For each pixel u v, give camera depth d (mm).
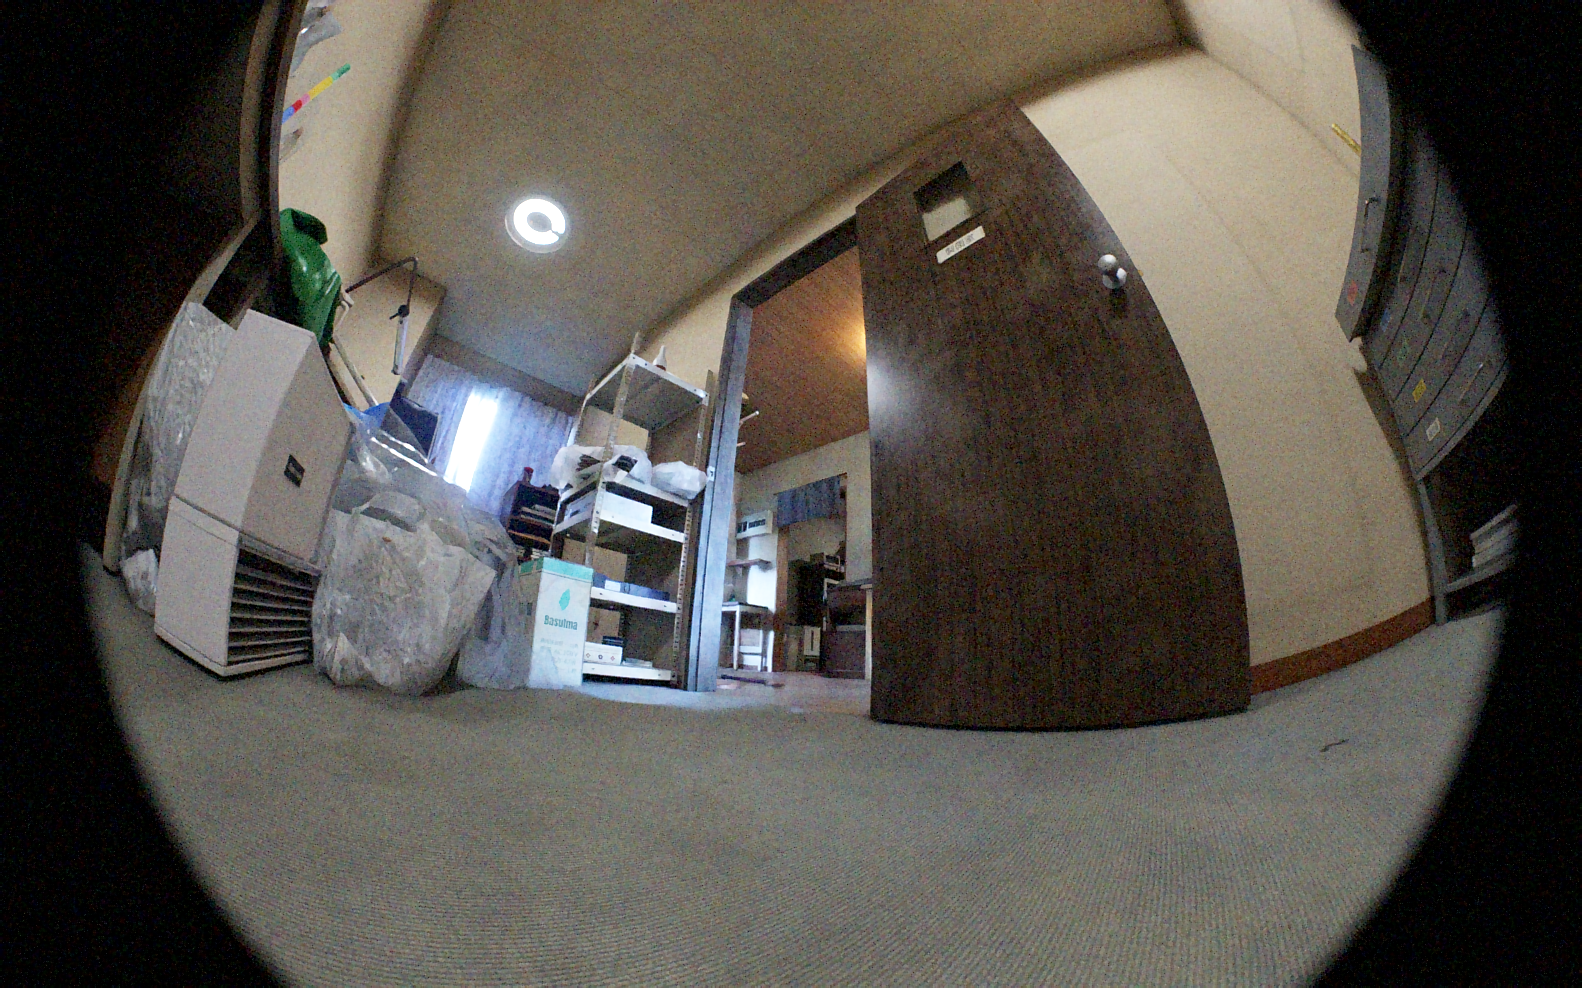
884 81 1489
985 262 1149
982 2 1006
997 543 929
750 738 785
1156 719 544
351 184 1139
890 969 123
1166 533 637
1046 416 907
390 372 2207
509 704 712
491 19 915
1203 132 750
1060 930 124
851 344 3392
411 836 151
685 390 2125
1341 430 454
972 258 1193
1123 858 179
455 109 1327
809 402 4209
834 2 1122
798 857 270
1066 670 719
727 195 2170
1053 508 844
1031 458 915
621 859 229
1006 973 101
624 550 2236
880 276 1529
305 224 430
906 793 438
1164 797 255
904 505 1175
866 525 4281
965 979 104
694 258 2614
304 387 316
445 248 2242
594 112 1591
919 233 1413
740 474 5846
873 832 323
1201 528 582
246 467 222
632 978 102
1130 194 961
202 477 166
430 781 248
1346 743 129
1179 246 831
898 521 1176
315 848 74
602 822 290
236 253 285
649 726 794
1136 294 763
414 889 101
